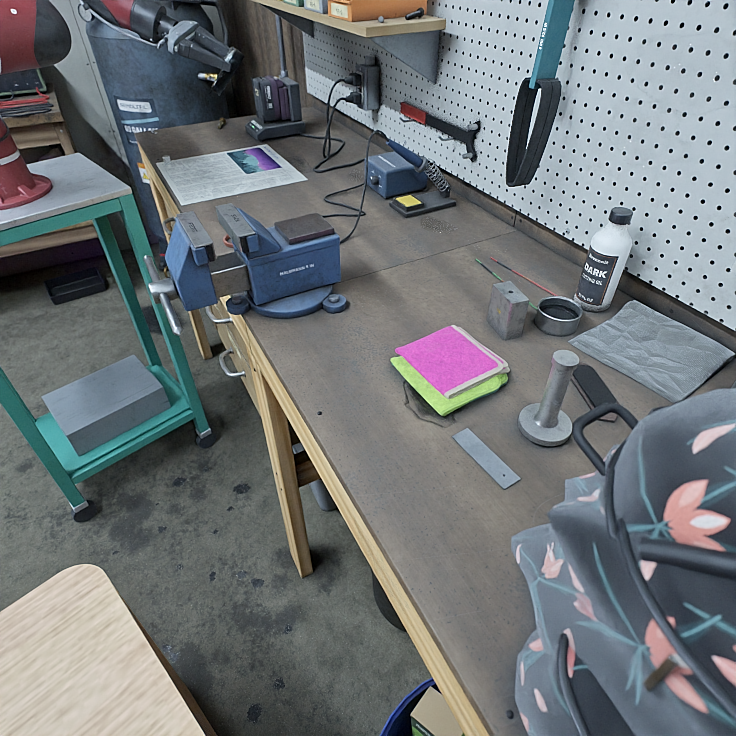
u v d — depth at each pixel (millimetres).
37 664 786
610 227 817
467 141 1156
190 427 1959
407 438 685
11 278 2795
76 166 1356
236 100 2804
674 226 807
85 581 883
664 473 333
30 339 2384
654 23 734
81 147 2622
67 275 2718
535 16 905
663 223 815
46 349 2327
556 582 410
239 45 2462
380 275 1003
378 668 1323
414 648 1358
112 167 2740
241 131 1702
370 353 821
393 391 754
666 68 744
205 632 1394
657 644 304
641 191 831
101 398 1631
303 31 1660
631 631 320
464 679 468
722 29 664
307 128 1722
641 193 832
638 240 864
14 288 2718
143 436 1657
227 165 1462
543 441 662
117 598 860
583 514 380
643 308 875
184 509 1685
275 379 841
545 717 380
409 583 535
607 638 346
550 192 1000
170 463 1829
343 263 1040
